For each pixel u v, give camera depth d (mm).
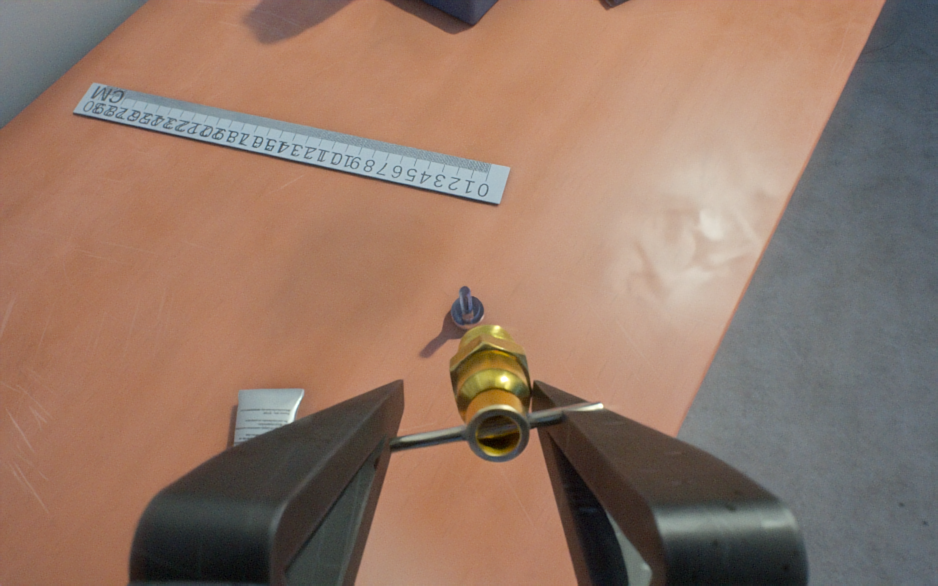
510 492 252
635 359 273
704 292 285
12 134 356
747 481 75
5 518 260
